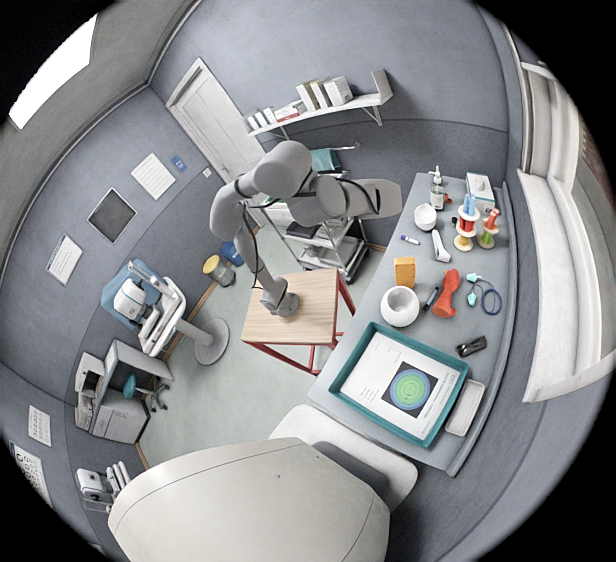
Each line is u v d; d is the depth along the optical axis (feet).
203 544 0.204
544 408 0.295
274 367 5.363
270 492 0.536
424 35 0.827
